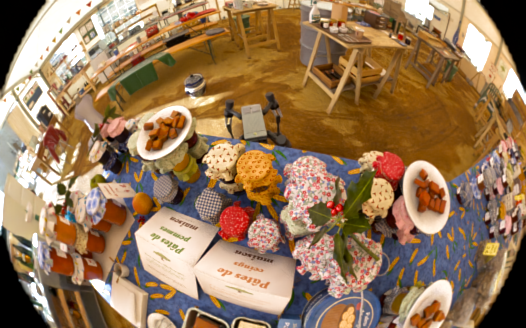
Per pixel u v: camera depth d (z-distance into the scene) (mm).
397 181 331
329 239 283
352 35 1074
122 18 2236
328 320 261
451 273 264
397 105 1667
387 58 2262
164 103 1993
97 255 422
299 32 2758
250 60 2258
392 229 344
